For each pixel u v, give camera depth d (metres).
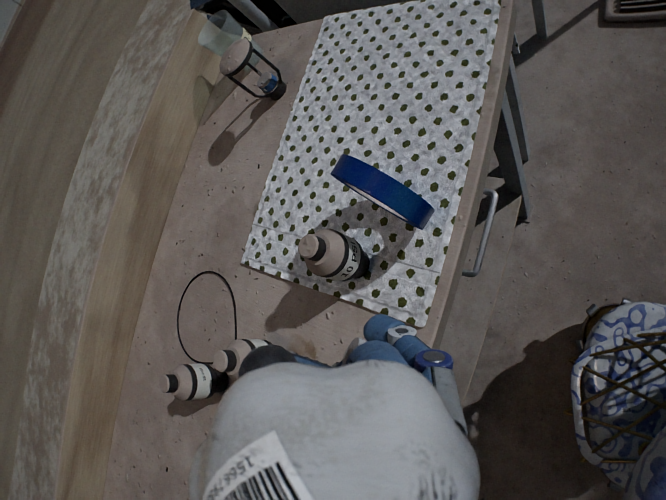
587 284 1.017
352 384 0.089
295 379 0.090
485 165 0.411
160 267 0.713
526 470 0.989
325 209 0.503
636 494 0.268
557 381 1.008
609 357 0.747
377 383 0.088
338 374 0.093
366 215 0.465
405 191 0.332
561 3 1.200
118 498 0.668
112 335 0.685
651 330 0.694
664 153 0.931
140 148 0.655
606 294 0.978
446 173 0.416
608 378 0.714
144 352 0.691
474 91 0.415
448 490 0.072
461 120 0.417
